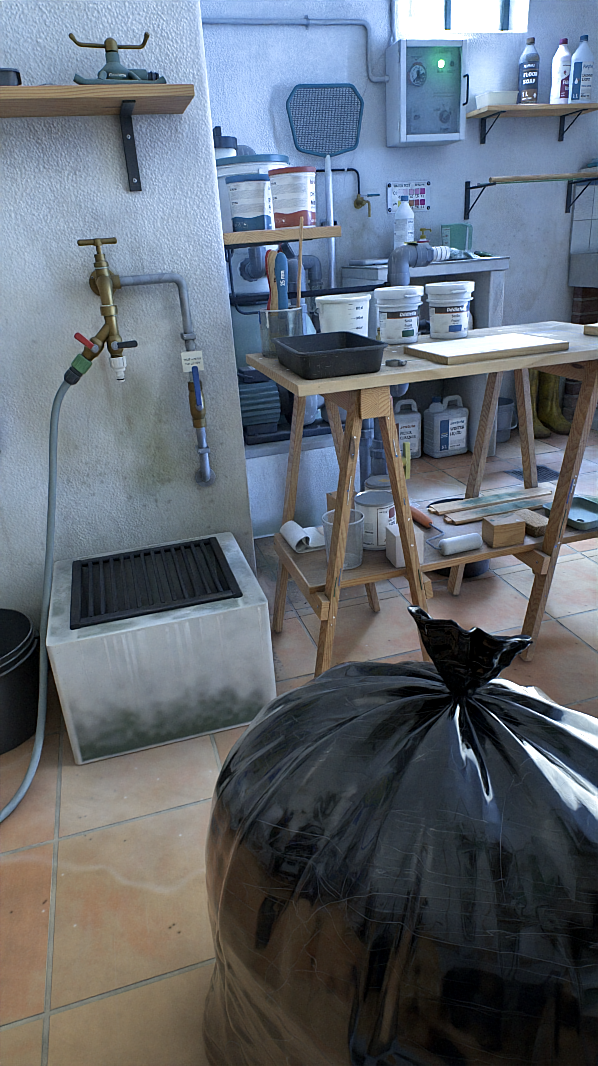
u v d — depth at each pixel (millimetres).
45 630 1460
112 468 1634
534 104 2886
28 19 1282
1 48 1286
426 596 1496
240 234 1608
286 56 2729
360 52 2797
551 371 1564
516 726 575
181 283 1487
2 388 1503
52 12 1288
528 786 534
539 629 1627
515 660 1672
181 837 1234
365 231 3064
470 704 585
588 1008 488
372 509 1560
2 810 1299
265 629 1430
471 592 2002
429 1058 528
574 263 3353
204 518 1749
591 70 2965
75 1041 923
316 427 2443
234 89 2718
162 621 1364
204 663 1418
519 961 502
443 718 572
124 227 1453
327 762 597
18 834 1266
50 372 1520
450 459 3195
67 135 1364
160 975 1002
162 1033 926
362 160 2950
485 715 569
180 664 1403
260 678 1472
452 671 572
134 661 1370
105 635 1331
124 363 1433
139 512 1694
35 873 1182
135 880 1155
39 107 1256
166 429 1638
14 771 1424
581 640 1737
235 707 1481
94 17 1307
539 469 2981
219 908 657
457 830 528
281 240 1640
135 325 1531
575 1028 492
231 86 2712
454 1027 517
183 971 1005
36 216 1401
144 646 1363
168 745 1467
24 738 1505
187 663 1407
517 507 1766
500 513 1741
